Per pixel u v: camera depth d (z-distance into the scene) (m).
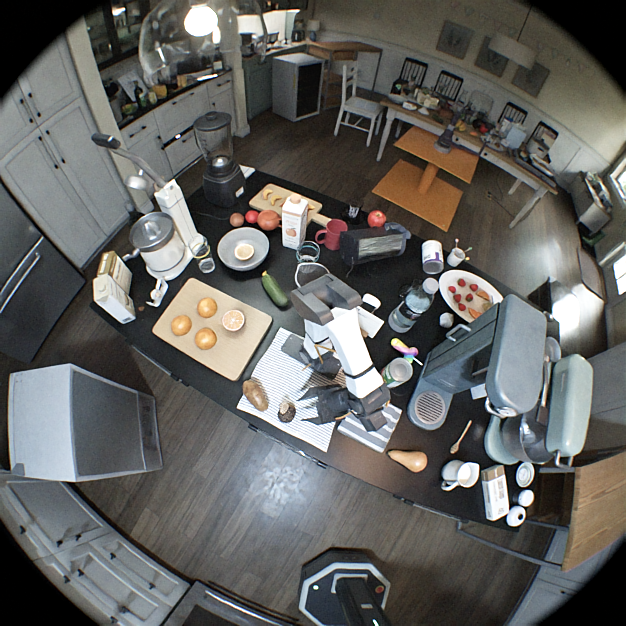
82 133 1.259
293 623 1.048
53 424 0.736
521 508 0.660
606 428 1.347
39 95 0.763
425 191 2.631
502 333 0.498
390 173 2.768
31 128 0.860
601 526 0.561
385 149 3.016
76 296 1.863
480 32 2.185
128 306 0.857
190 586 1.095
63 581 0.463
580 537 0.557
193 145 2.383
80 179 1.470
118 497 1.297
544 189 2.031
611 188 2.521
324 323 0.479
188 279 0.980
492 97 3.022
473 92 3.060
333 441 0.789
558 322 1.056
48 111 0.900
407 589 1.192
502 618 0.972
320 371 0.867
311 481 1.507
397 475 0.754
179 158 2.322
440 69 3.074
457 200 2.705
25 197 1.092
